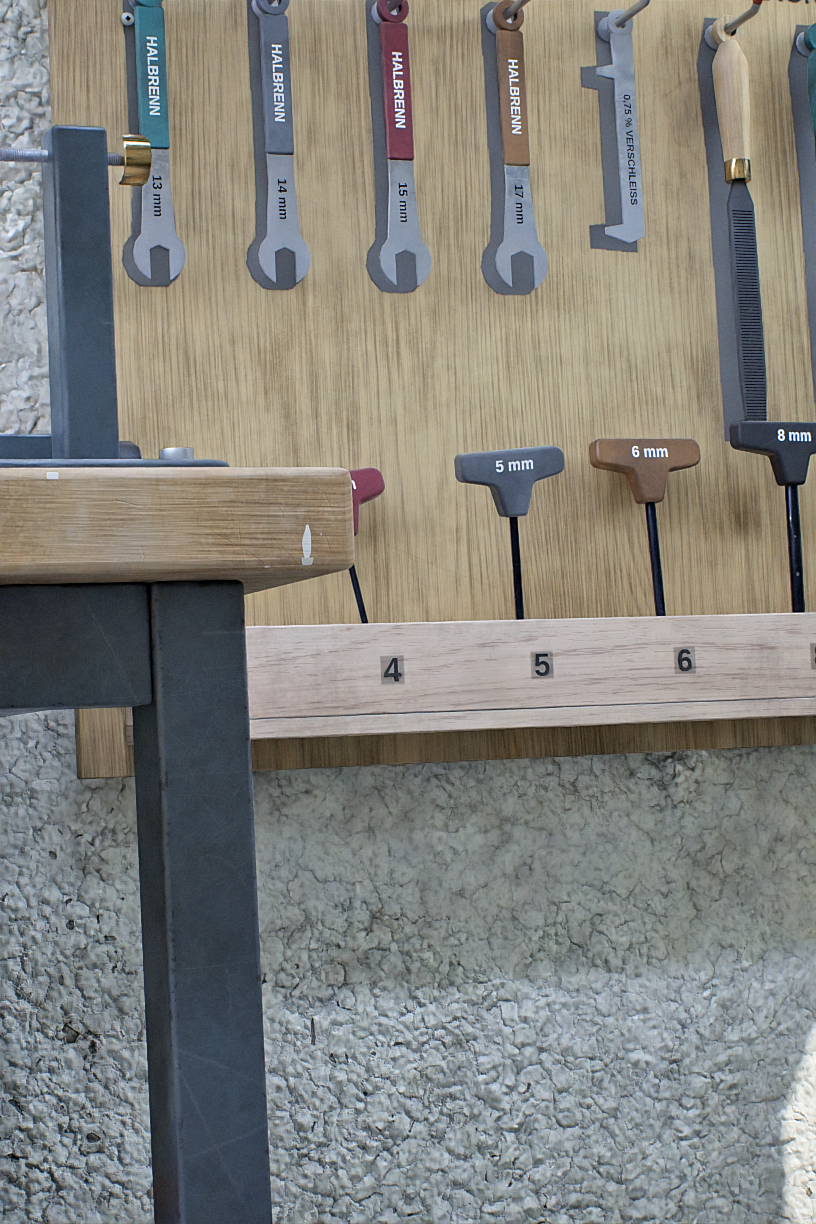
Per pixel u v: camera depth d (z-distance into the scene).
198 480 1.039
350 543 1.062
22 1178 1.661
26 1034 1.670
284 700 1.646
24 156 1.129
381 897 1.768
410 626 1.682
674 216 1.845
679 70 1.855
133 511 1.028
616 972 1.827
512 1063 1.795
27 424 1.697
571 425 1.802
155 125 1.683
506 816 1.807
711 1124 1.850
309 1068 1.737
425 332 1.766
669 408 1.832
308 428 1.729
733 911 1.868
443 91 1.784
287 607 1.715
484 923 1.794
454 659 1.691
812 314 1.881
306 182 1.741
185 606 1.075
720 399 1.848
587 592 1.798
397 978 1.769
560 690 1.718
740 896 1.873
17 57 1.711
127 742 1.664
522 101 1.783
